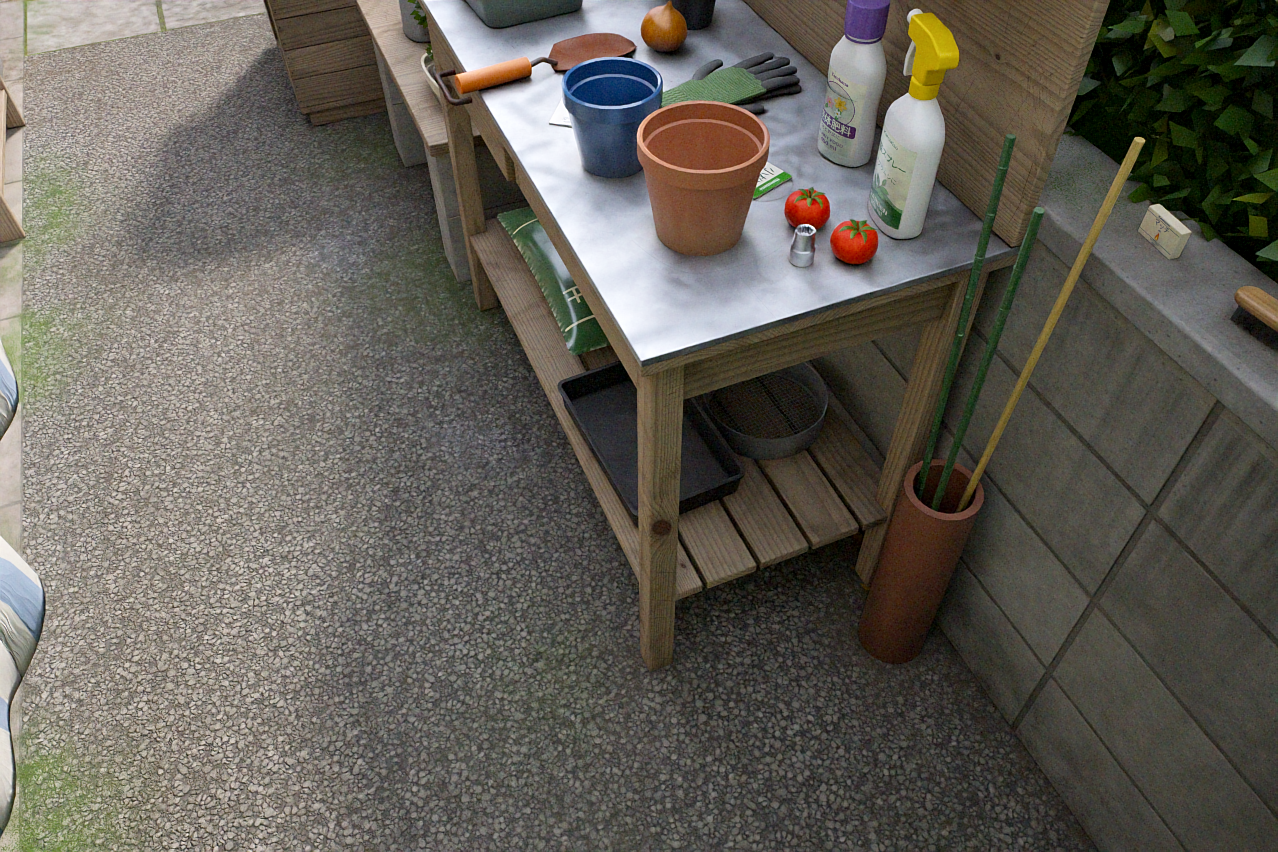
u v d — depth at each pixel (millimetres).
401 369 2179
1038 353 1201
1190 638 1165
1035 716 1531
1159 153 1142
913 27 1094
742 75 1459
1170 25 1097
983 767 1570
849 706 1641
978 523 1520
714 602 1776
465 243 2207
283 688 1665
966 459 1498
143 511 1917
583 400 1807
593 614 1760
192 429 2061
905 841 1492
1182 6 1096
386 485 1959
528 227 2050
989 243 1223
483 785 1552
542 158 1352
